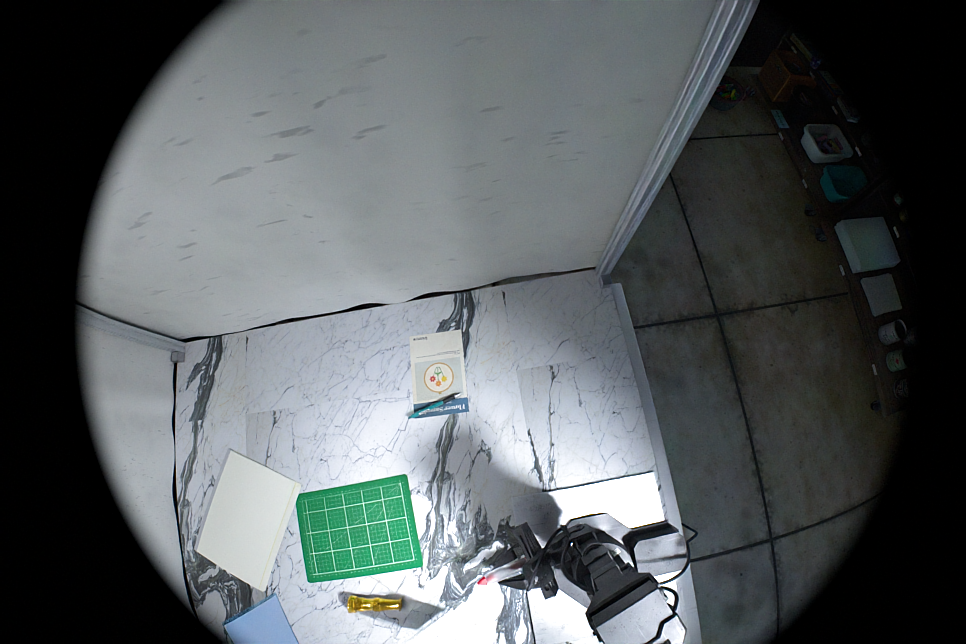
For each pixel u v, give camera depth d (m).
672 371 1.767
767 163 2.073
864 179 1.773
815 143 1.824
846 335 1.759
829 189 1.803
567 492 0.839
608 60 0.403
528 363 0.936
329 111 0.406
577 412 0.896
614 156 0.577
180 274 0.666
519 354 0.943
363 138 0.459
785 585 1.450
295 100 0.378
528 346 0.948
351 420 0.919
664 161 0.538
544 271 0.993
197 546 0.834
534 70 0.403
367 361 0.959
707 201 2.015
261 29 0.292
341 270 0.794
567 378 0.920
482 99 0.430
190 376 0.974
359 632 0.777
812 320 1.794
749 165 2.073
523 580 0.698
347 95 0.393
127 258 0.565
